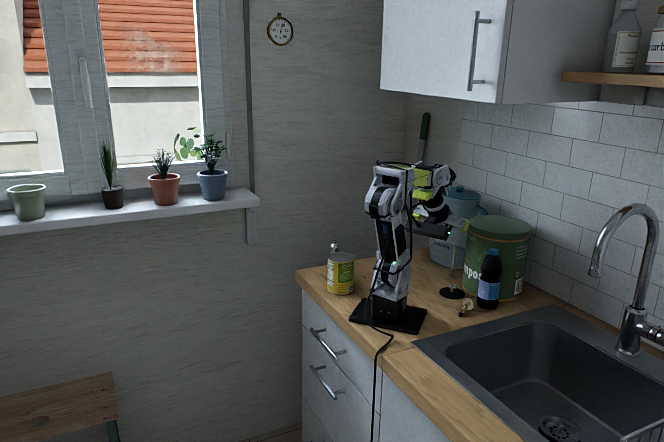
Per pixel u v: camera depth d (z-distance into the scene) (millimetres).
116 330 1772
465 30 1189
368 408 1308
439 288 1503
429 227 1380
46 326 1665
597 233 1316
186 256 1806
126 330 1788
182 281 1826
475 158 1692
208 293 1885
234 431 2117
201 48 1589
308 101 1839
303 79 1807
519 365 1334
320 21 1773
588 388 1233
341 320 1338
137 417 1903
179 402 1963
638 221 1213
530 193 1499
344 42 1834
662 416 1076
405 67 1422
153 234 1732
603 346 1209
